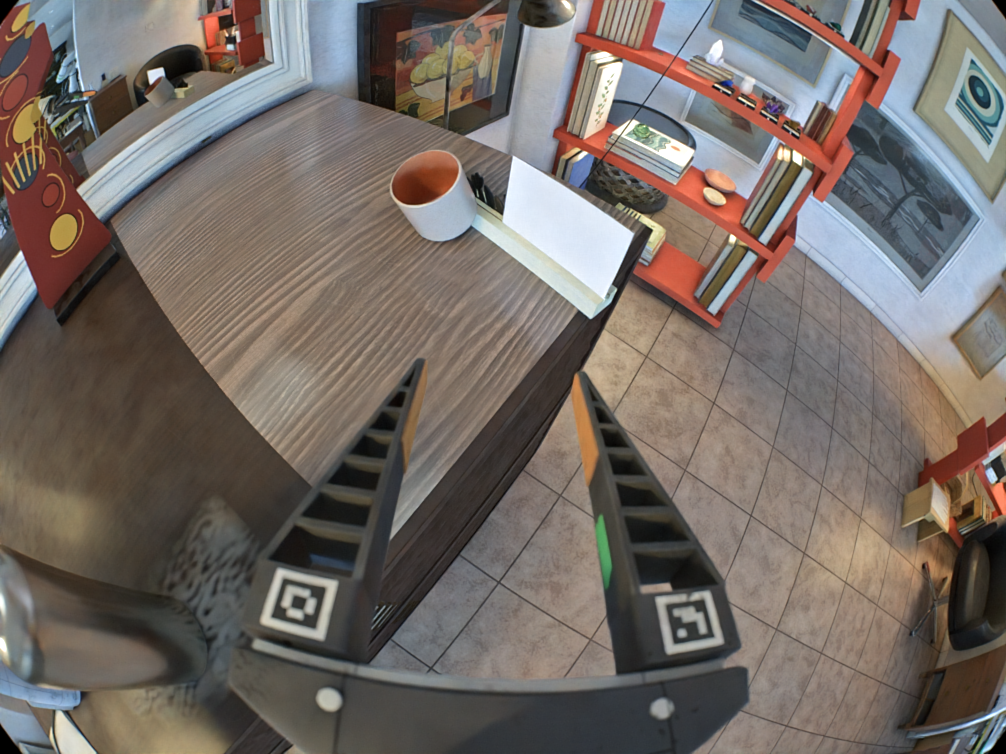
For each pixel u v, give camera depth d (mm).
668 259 1840
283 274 427
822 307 2035
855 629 1081
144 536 261
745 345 1756
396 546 307
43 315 345
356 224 479
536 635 1079
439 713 69
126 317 371
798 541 1294
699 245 2080
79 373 321
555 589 1158
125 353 348
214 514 291
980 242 1123
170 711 178
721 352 1710
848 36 1052
